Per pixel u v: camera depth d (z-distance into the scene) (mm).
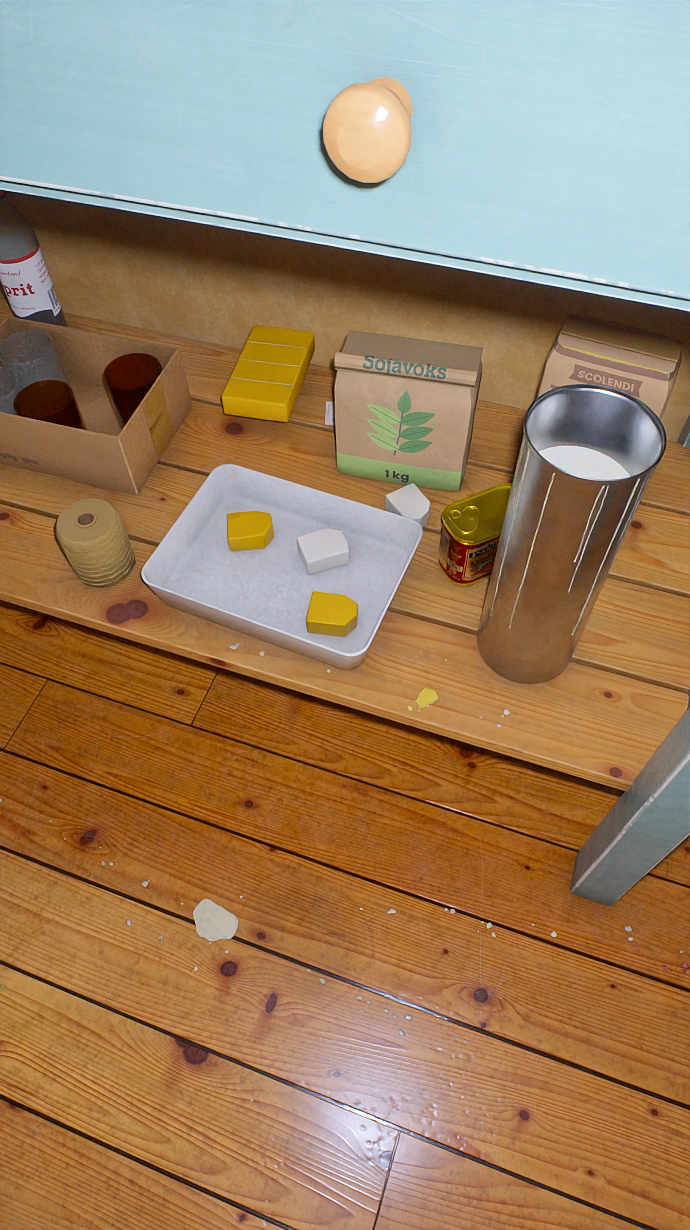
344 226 319
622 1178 745
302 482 957
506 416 1017
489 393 1120
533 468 575
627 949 864
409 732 1020
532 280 320
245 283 1110
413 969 857
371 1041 818
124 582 875
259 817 959
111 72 299
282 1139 769
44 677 1083
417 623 836
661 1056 803
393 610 854
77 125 322
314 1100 788
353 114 254
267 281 1095
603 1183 743
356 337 869
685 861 917
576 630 721
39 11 289
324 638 824
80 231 1134
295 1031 825
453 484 929
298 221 324
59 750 1015
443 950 868
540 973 852
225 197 327
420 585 864
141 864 929
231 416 1027
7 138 339
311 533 874
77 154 334
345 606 816
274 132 297
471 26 247
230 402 964
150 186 334
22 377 981
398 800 968
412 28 254
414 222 308
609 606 843
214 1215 735
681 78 239
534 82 254
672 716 767
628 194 272
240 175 316
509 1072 799
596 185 273
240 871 922
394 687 792
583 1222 726
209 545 899
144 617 847
